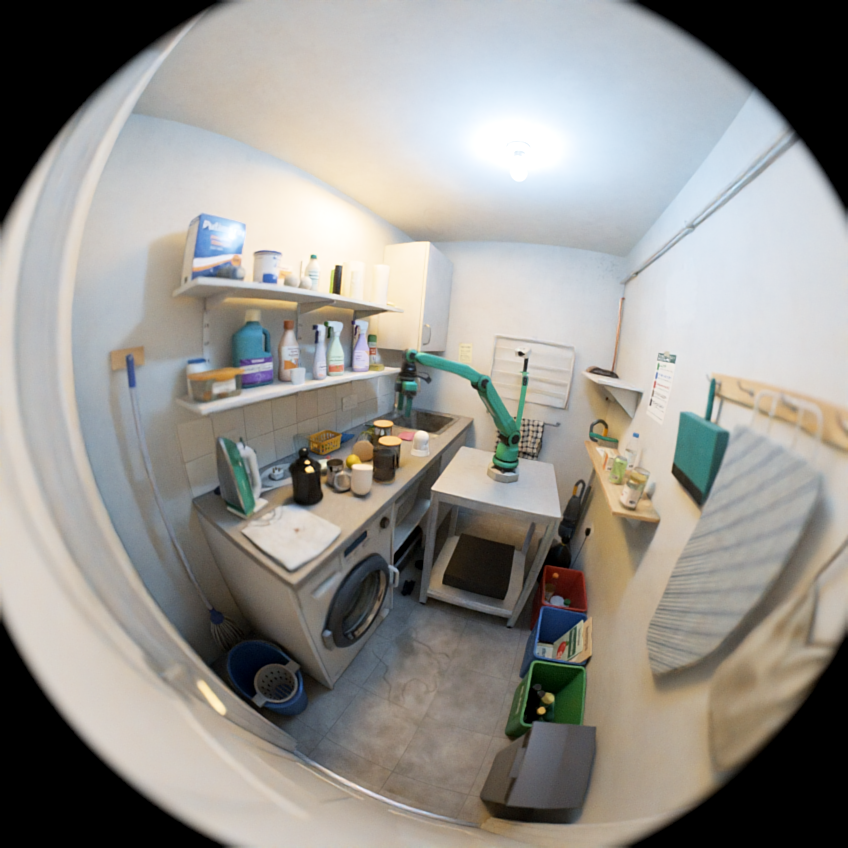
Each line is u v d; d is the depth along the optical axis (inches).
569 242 59.75
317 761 19.19
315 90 14.98
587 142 20.96
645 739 8.71
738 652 5.88
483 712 32.01
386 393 82.39
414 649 46.10
